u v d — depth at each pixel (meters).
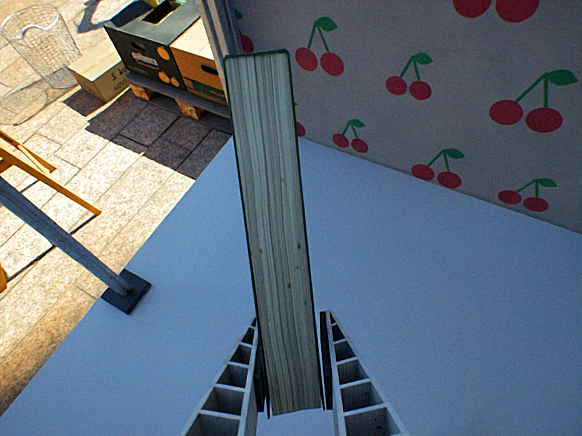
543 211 0.635
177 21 1.769
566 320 0.565
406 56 0.539
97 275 0.569
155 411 0.556
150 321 0.627
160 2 1.870
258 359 0.123
